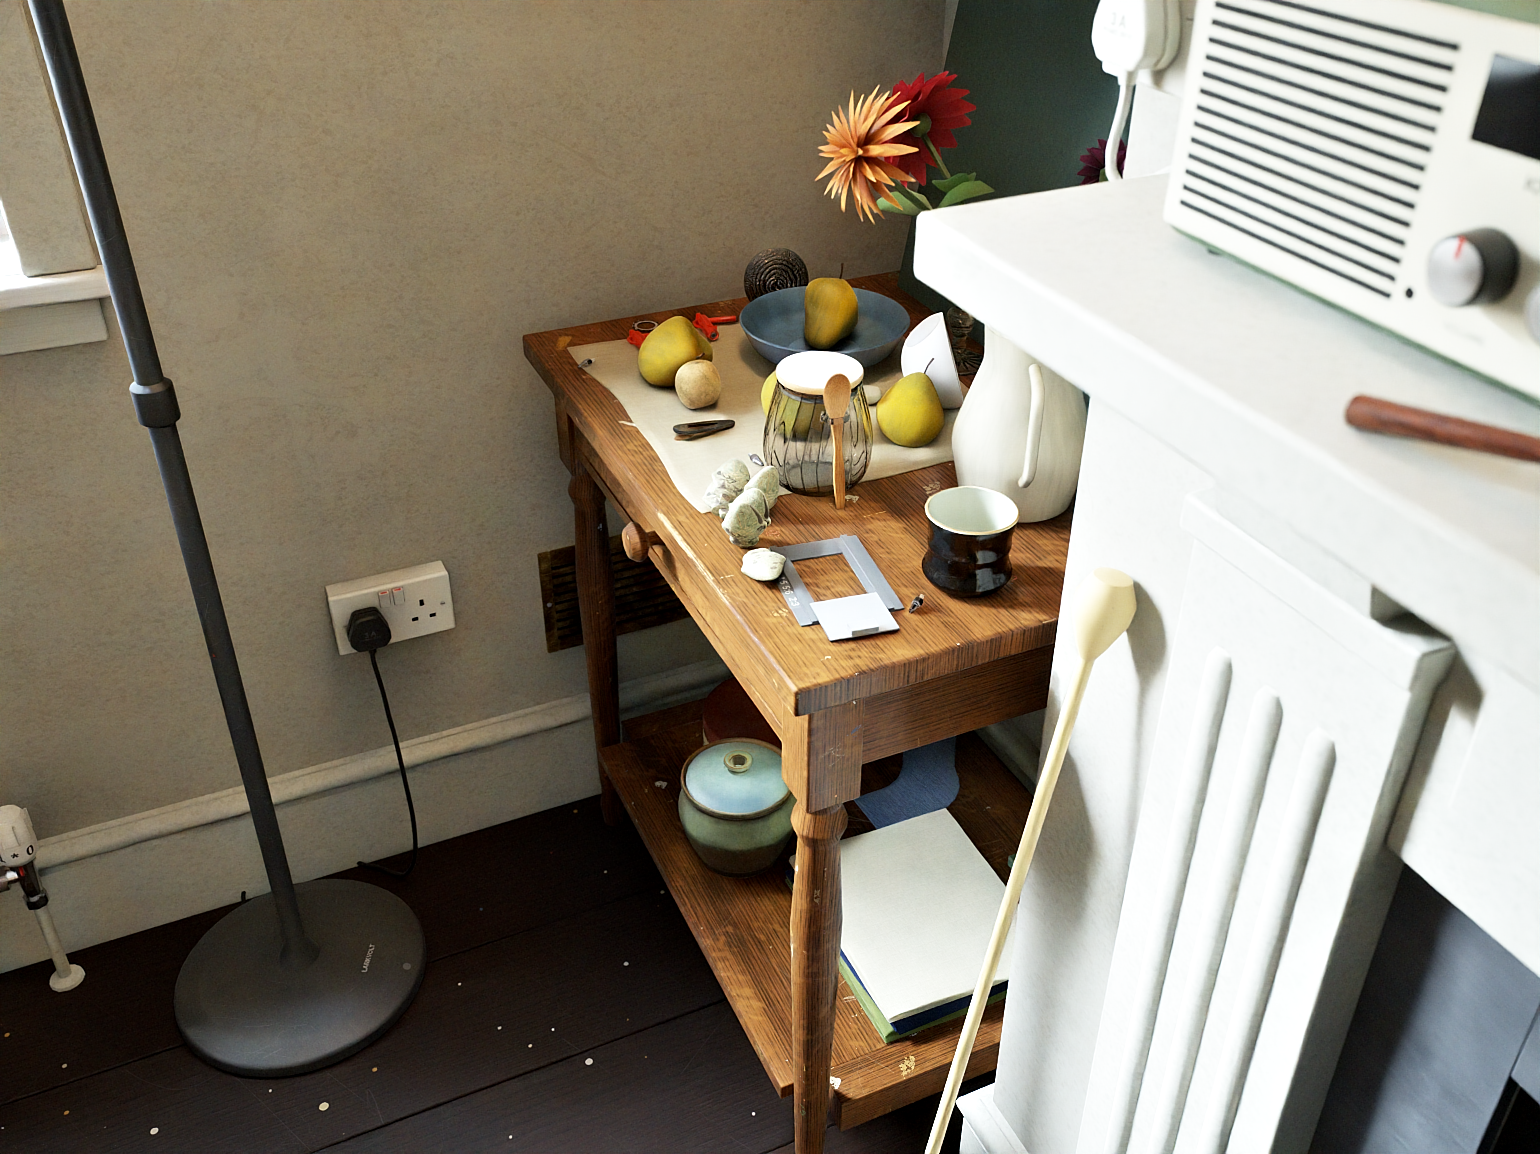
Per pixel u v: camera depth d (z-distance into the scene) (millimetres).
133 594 1628
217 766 1791
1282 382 574
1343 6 573
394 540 1733
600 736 1907
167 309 1486
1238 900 889
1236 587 821
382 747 1882
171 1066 1667
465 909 1869
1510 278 526
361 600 1716
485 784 1964
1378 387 570
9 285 1385
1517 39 508
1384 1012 844
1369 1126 881
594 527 1722
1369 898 805
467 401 1680
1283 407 555
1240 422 558
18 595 1574
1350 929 815
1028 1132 1364
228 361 1539
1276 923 851
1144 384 608
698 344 1486
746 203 1703
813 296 1552
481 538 1783
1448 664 706
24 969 1790
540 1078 1649
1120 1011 1053
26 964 1799
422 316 1604
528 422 1728
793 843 1746
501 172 1559
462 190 1551
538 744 1968
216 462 1590
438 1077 1651
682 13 1555
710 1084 1641
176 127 1403
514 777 1980
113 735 1708
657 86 1584
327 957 1751
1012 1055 1357
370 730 1860
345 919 1809
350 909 1825
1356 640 729
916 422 1380
